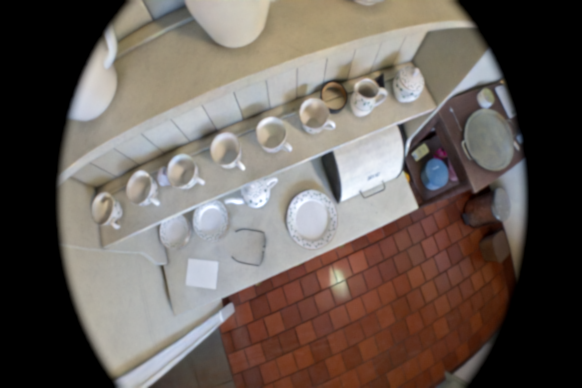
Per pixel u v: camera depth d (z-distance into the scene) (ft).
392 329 5.465
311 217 3.165
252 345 5.432
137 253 2.487
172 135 1.909
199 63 0.940
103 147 0.883
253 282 3.008
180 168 1.973
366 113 2.021
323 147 2.075
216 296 2.971
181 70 0.935
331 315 5.569
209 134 2.117
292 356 5.370
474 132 3.806
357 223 3.161
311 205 3.201
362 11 1.000
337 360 5.334
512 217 5.049
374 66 2.176
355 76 2.219
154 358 2.274
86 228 1.751
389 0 1.022
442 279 5.697
